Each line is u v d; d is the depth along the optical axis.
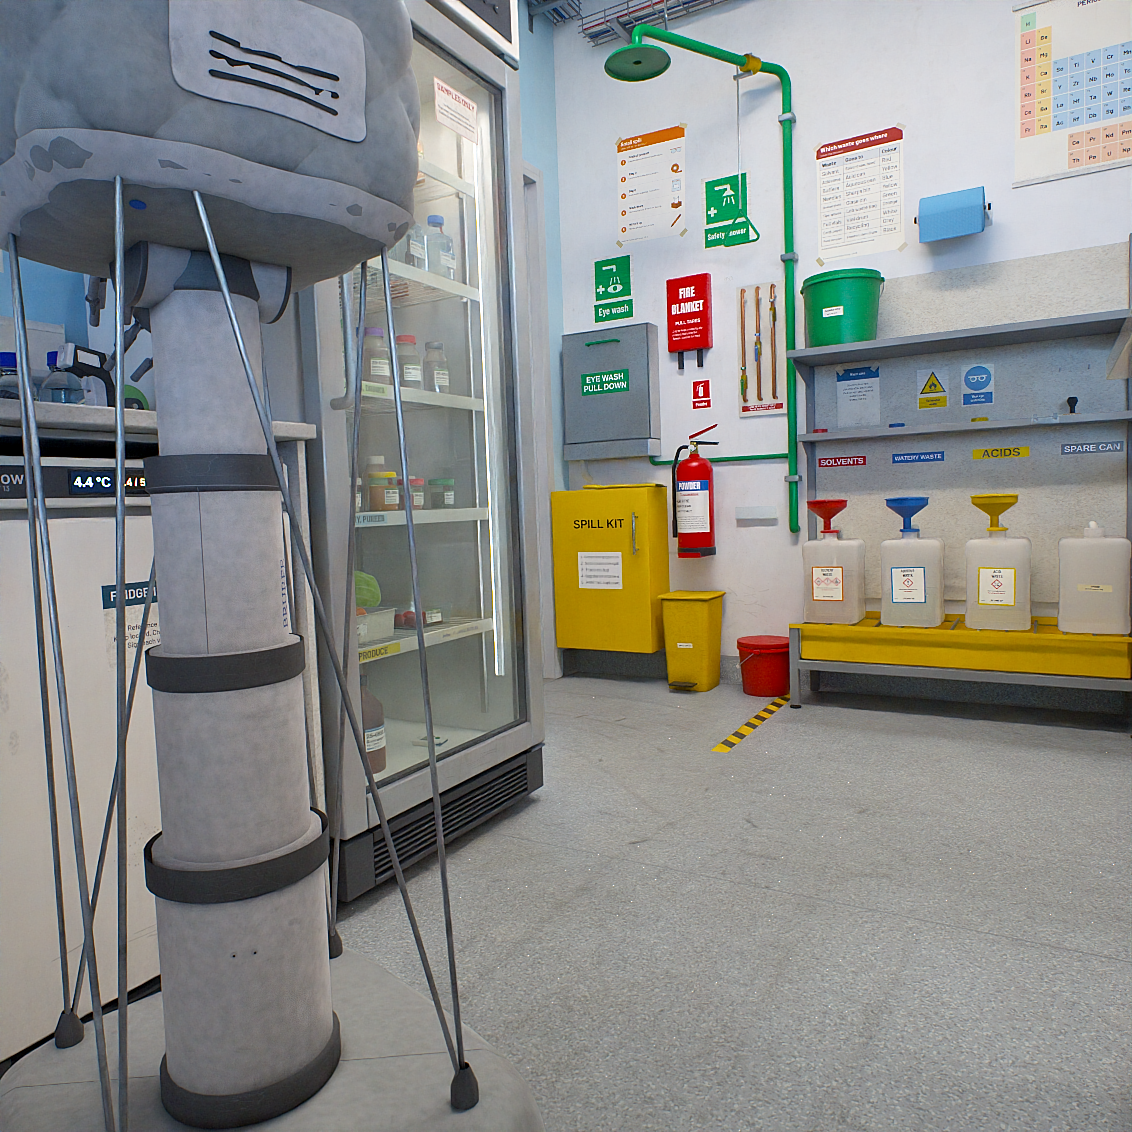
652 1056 1.131
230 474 0.767
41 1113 0.807
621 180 3.459
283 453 1.452
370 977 1.021
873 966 1.326
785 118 3.062
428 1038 0.900
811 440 3.011
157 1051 0.894
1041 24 2.689
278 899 0.791
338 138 0.719
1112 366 0.917
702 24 3.240
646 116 3.383
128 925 1.184
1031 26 2.703
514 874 1.703
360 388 0.895
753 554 3.303
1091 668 2.505
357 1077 0.842
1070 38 2.654
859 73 2.972
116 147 0.616
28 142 0.613
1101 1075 1.063
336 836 1.034
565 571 3.506
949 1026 1.171
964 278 2.843
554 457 3.586
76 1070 0.868
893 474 3.005
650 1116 1.021
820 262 3.088
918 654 2.746
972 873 1.633
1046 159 2.711
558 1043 1.165
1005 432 2.818
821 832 1.857
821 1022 1.190
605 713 2.969
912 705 2.924
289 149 0.686
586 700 3.175
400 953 1.416
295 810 0.820
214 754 0.769
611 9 3.423
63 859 1.105
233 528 0.774
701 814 1.989
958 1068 1.085
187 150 0.635
